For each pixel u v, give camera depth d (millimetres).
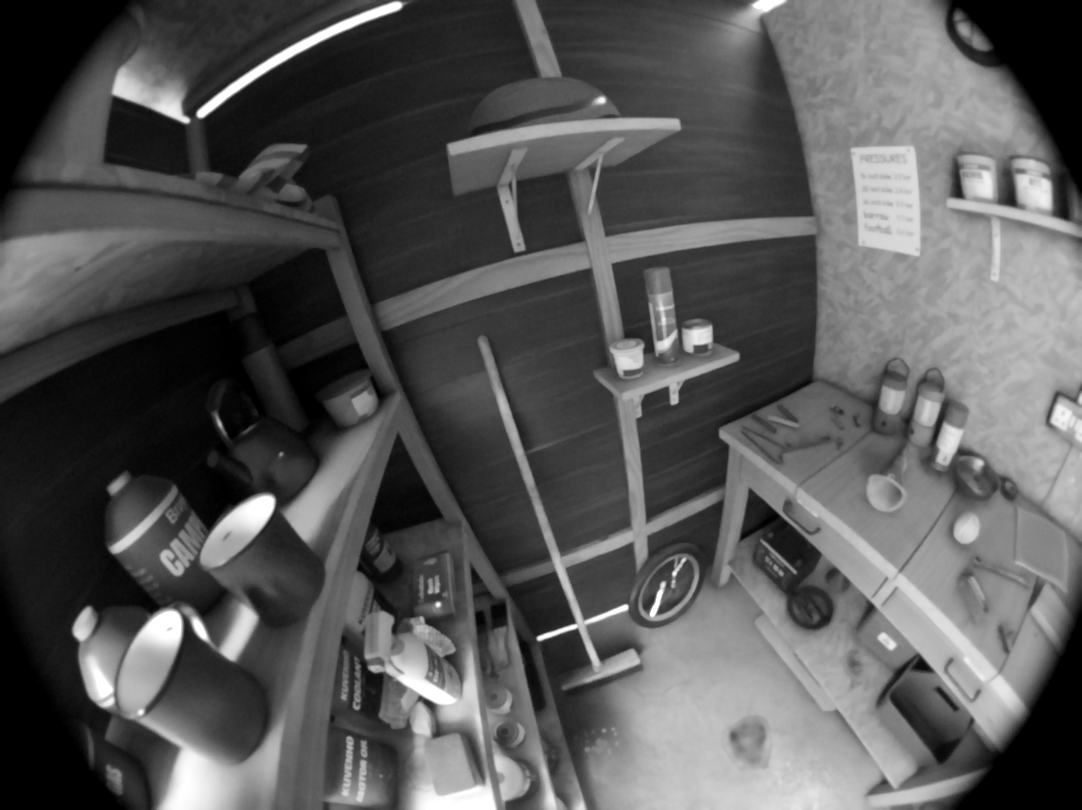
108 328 177
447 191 570
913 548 355
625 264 710
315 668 166
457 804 236
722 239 708
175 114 263
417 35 394
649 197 655
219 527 186
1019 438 234
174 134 269
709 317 811
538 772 467
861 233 605
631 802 550
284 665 146
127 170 67
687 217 691
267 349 479
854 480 568
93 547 129
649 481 987
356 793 189
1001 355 273
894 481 400
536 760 496
